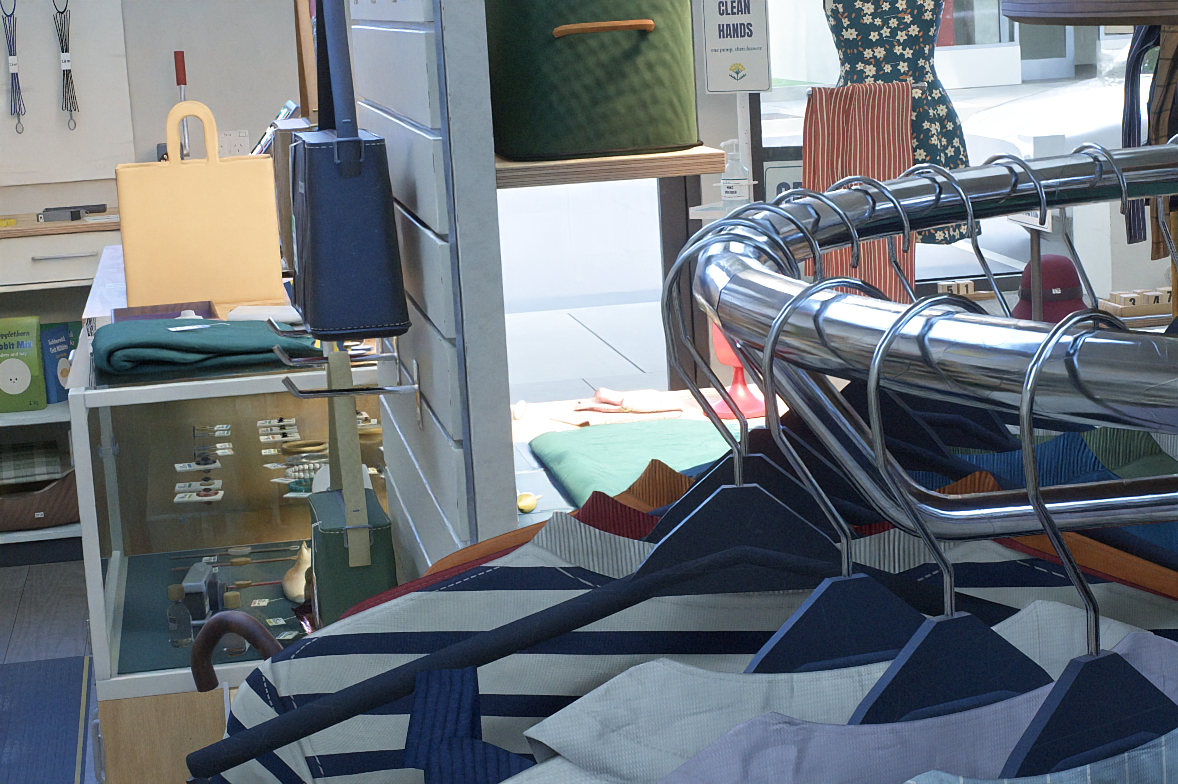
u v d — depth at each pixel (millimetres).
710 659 910
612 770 686
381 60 2775
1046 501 785
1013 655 670
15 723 4948
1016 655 670
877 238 1037
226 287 4189
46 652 5516
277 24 6743
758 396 3291
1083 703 610
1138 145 4612
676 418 3162
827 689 706
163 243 4160
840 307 679
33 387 6426
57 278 6282
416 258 2545
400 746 942
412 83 2420
